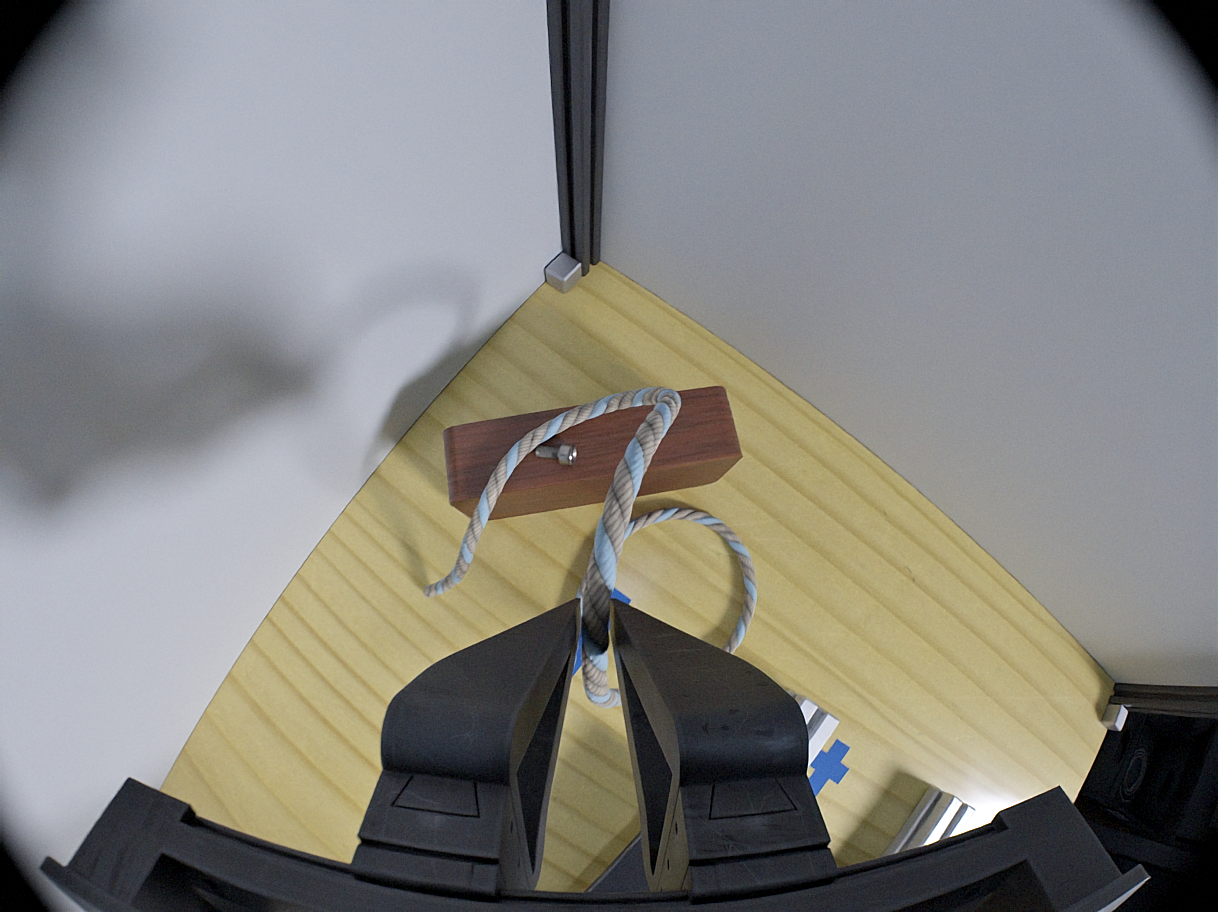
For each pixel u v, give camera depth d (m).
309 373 0.205
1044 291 0.147
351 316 0.207
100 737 0.165
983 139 0.121
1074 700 0.281
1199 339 0.099
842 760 0.275
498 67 0.171
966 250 0.162
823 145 0.170
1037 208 0.125
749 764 0.062
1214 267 0.079
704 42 0.159
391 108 0.146
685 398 0.256
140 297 0.108
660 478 0.272
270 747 0.262
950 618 0.299
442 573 0.298
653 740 0.100
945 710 0.283
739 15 0.139
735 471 0.320
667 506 0.313
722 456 0.249
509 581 0.299
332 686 0.276
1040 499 0.232
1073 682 0.285
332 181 0.149
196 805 0.242
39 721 0.118
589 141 0.234
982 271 0.164
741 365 0.339
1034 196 0.122
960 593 0.304
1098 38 0.063
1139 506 0.171
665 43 0.170
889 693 0.286
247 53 0.087
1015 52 0.088
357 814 0.255
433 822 0.054
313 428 0.231
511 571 0.300
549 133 0.233
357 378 0.239
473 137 0.193
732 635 0.289
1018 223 0.135
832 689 0.287
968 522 0.303
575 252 0.338
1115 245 0.109
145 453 0.140
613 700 0.168
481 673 0.080
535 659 0.089
